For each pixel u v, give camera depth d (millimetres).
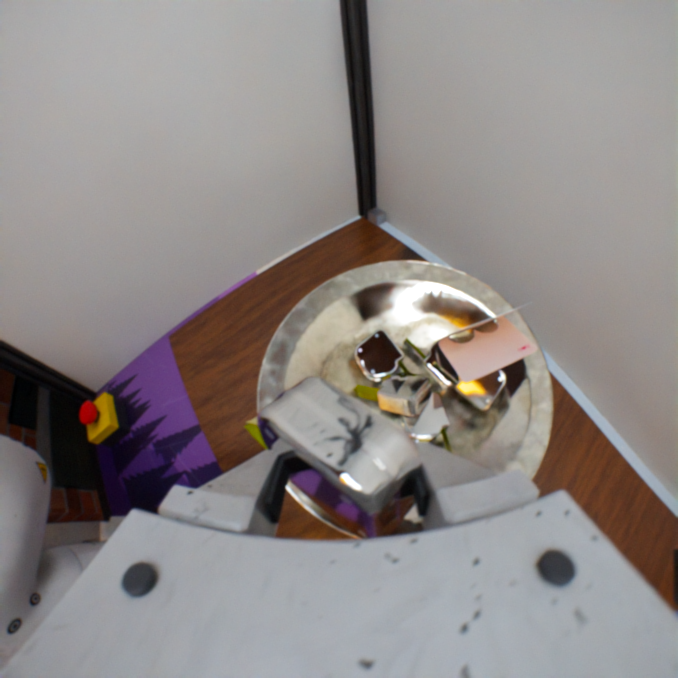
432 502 59
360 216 565
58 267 229
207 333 436
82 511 579
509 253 331
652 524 173
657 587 131
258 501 59
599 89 108
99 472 310
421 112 288
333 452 62
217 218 375
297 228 495
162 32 138
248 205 395
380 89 306
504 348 271
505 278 365
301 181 422
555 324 315
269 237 470
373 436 65
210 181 323
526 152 211
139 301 369
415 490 71
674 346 152
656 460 201
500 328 298
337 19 215
